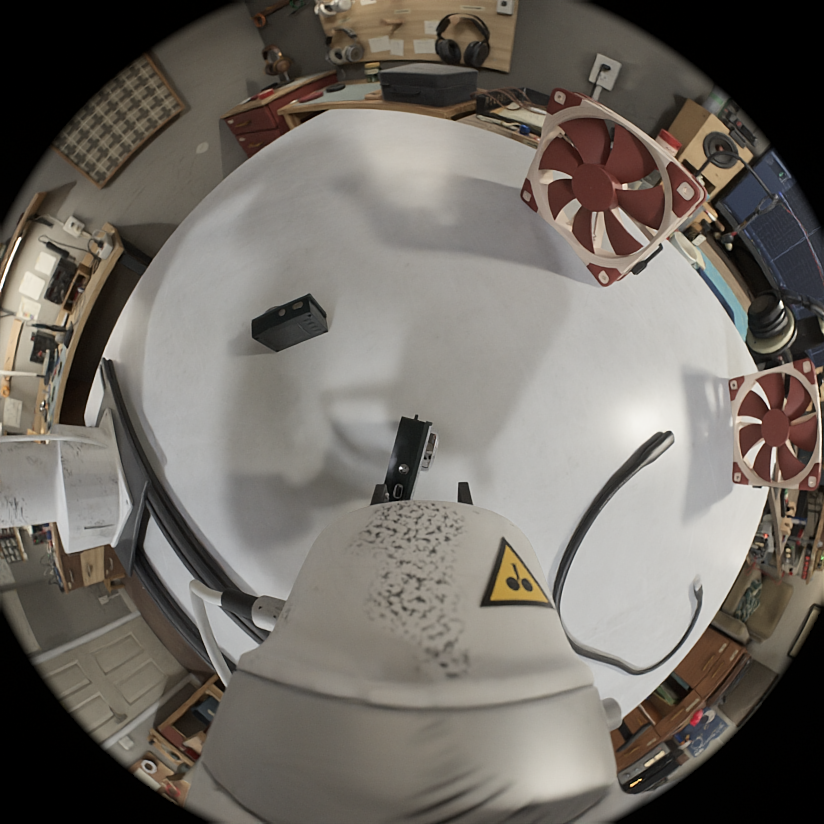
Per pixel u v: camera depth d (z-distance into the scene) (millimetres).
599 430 145
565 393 149
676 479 134
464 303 159
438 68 230
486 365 154
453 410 153
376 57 281
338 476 155
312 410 160
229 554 155
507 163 173
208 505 160
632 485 138
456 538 53
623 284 152
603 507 133
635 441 141
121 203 356
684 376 140
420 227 168
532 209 164
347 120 205
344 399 159
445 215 168
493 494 147
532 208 163
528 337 154
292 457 158
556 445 146
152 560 161
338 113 212
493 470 148
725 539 115
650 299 149
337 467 155
